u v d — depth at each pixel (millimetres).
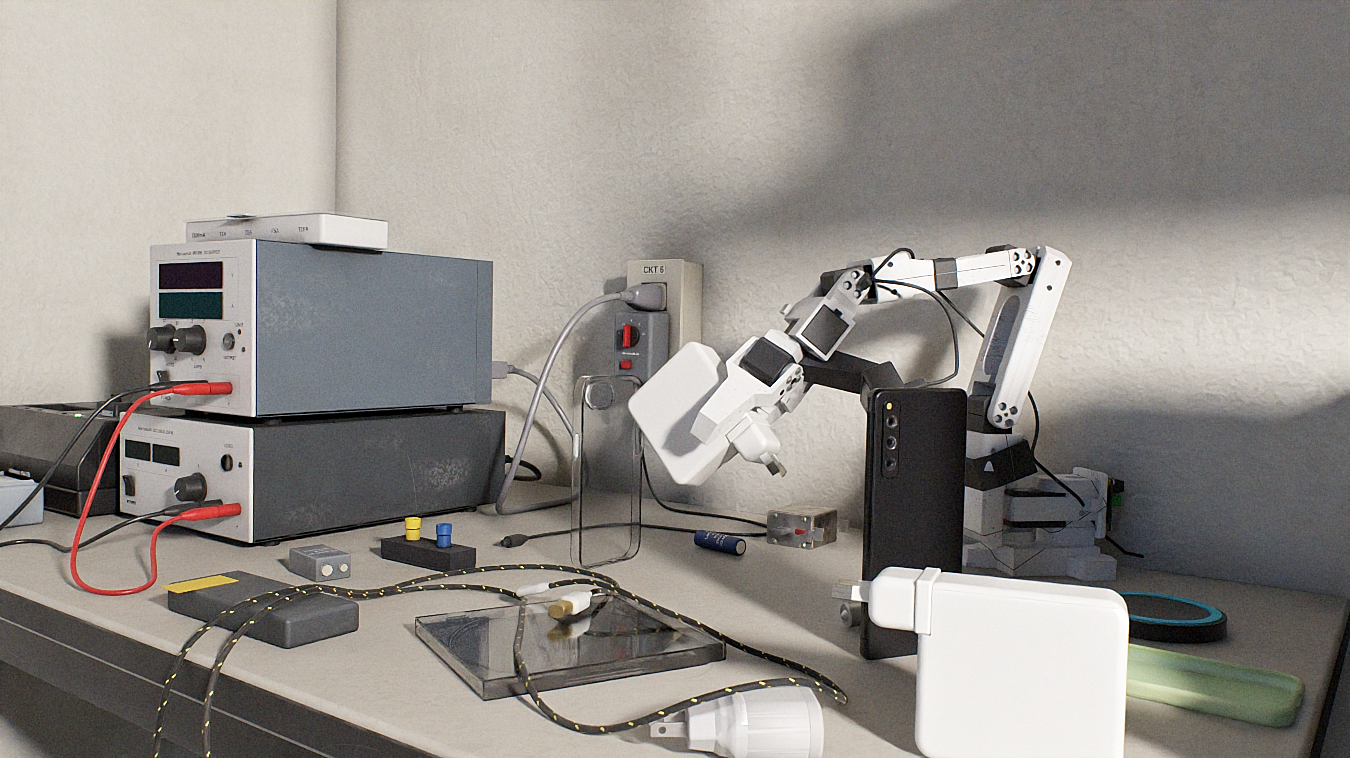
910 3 946
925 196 942
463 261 993
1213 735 484
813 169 1009
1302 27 767
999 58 899
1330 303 761
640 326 1040
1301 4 767
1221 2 798
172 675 568
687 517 1023
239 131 1331
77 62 1169
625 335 1038
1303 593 765
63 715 1189
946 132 929
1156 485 834
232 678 545
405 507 943
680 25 1097
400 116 1366
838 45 989
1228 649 620
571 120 1190
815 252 1010
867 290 755
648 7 1121
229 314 836
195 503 823
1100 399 857
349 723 487
